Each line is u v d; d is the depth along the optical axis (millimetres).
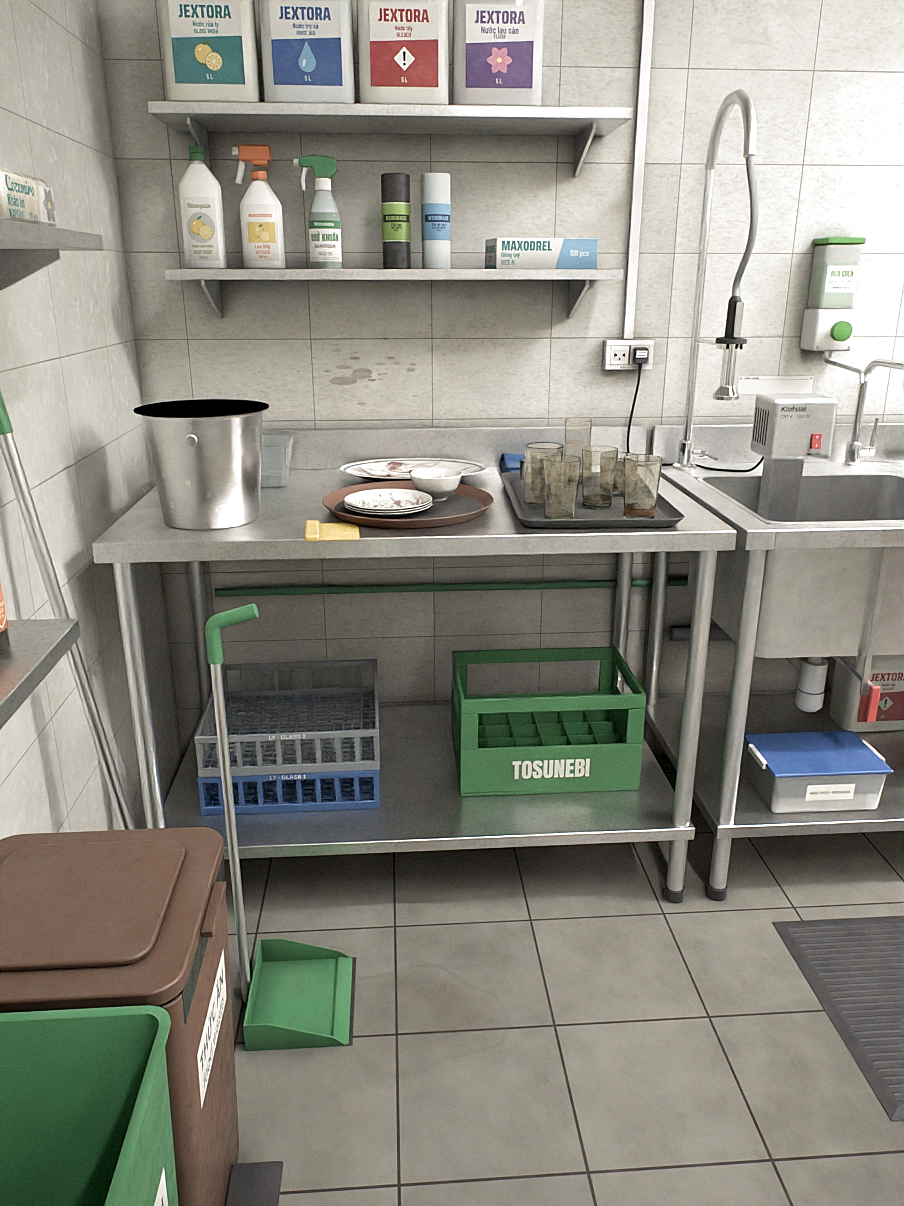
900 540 1773
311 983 1812
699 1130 1502
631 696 2042
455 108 1868
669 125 2126
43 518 1591
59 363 1686
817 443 2066
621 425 2355
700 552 1787
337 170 1979
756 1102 1553
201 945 1139
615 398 2330
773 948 1911
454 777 2184
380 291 2203
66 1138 1003
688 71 2091
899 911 2023
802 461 2147
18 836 1283
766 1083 1590
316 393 2272
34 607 1541
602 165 2144
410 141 2098
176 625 2450
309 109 1849
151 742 1834
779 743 2121
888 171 2194
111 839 1276
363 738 2141
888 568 1845
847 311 2216
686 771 1940
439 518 1743
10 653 914
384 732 2401
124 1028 964
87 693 1513
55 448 1656
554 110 1882
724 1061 1635
